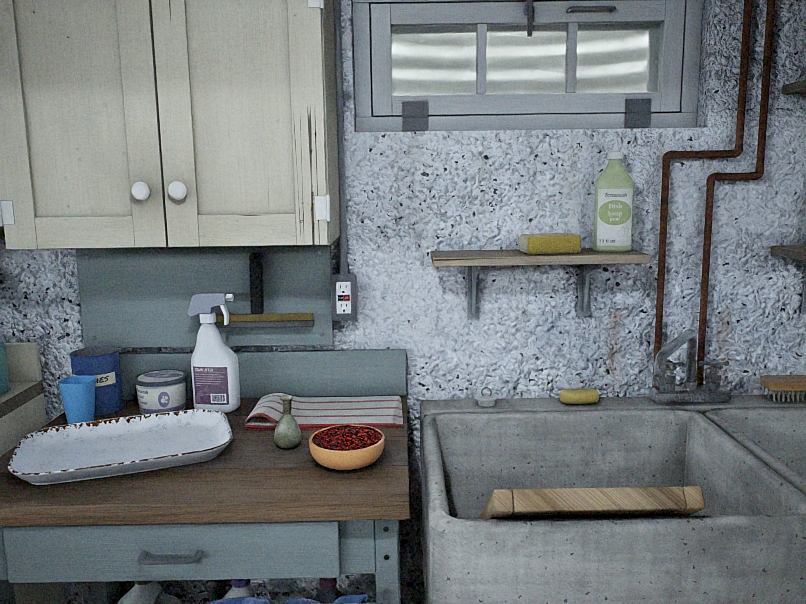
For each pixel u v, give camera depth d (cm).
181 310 162.5
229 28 128.8
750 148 160.4
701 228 163.1
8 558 113.7
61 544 113.4
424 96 163.3
